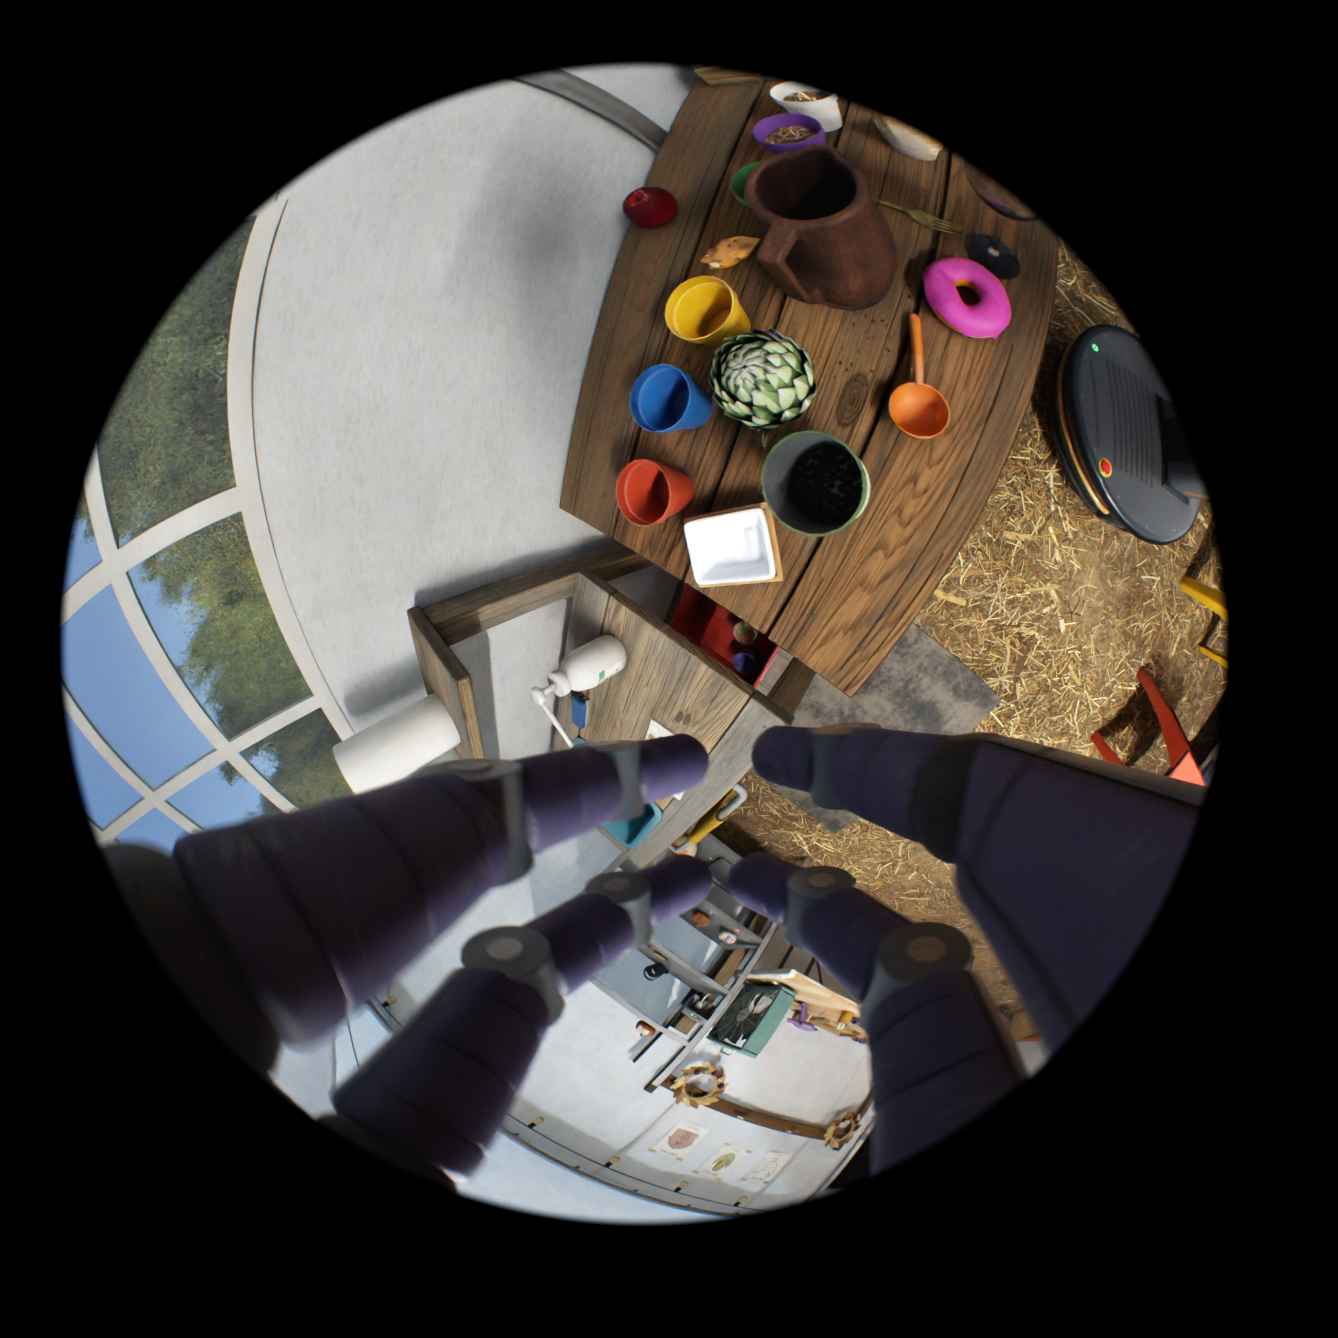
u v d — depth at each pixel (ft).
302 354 0.579
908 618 1.120
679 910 0.286
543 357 1.474
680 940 5.130
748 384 0.810
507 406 1.540
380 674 1.874
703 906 4.558
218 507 0.607
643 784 0.287
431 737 1.712
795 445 0.937
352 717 1.814
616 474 1.741
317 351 0.625
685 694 2.151
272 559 0.959
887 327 0.692
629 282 1.148
